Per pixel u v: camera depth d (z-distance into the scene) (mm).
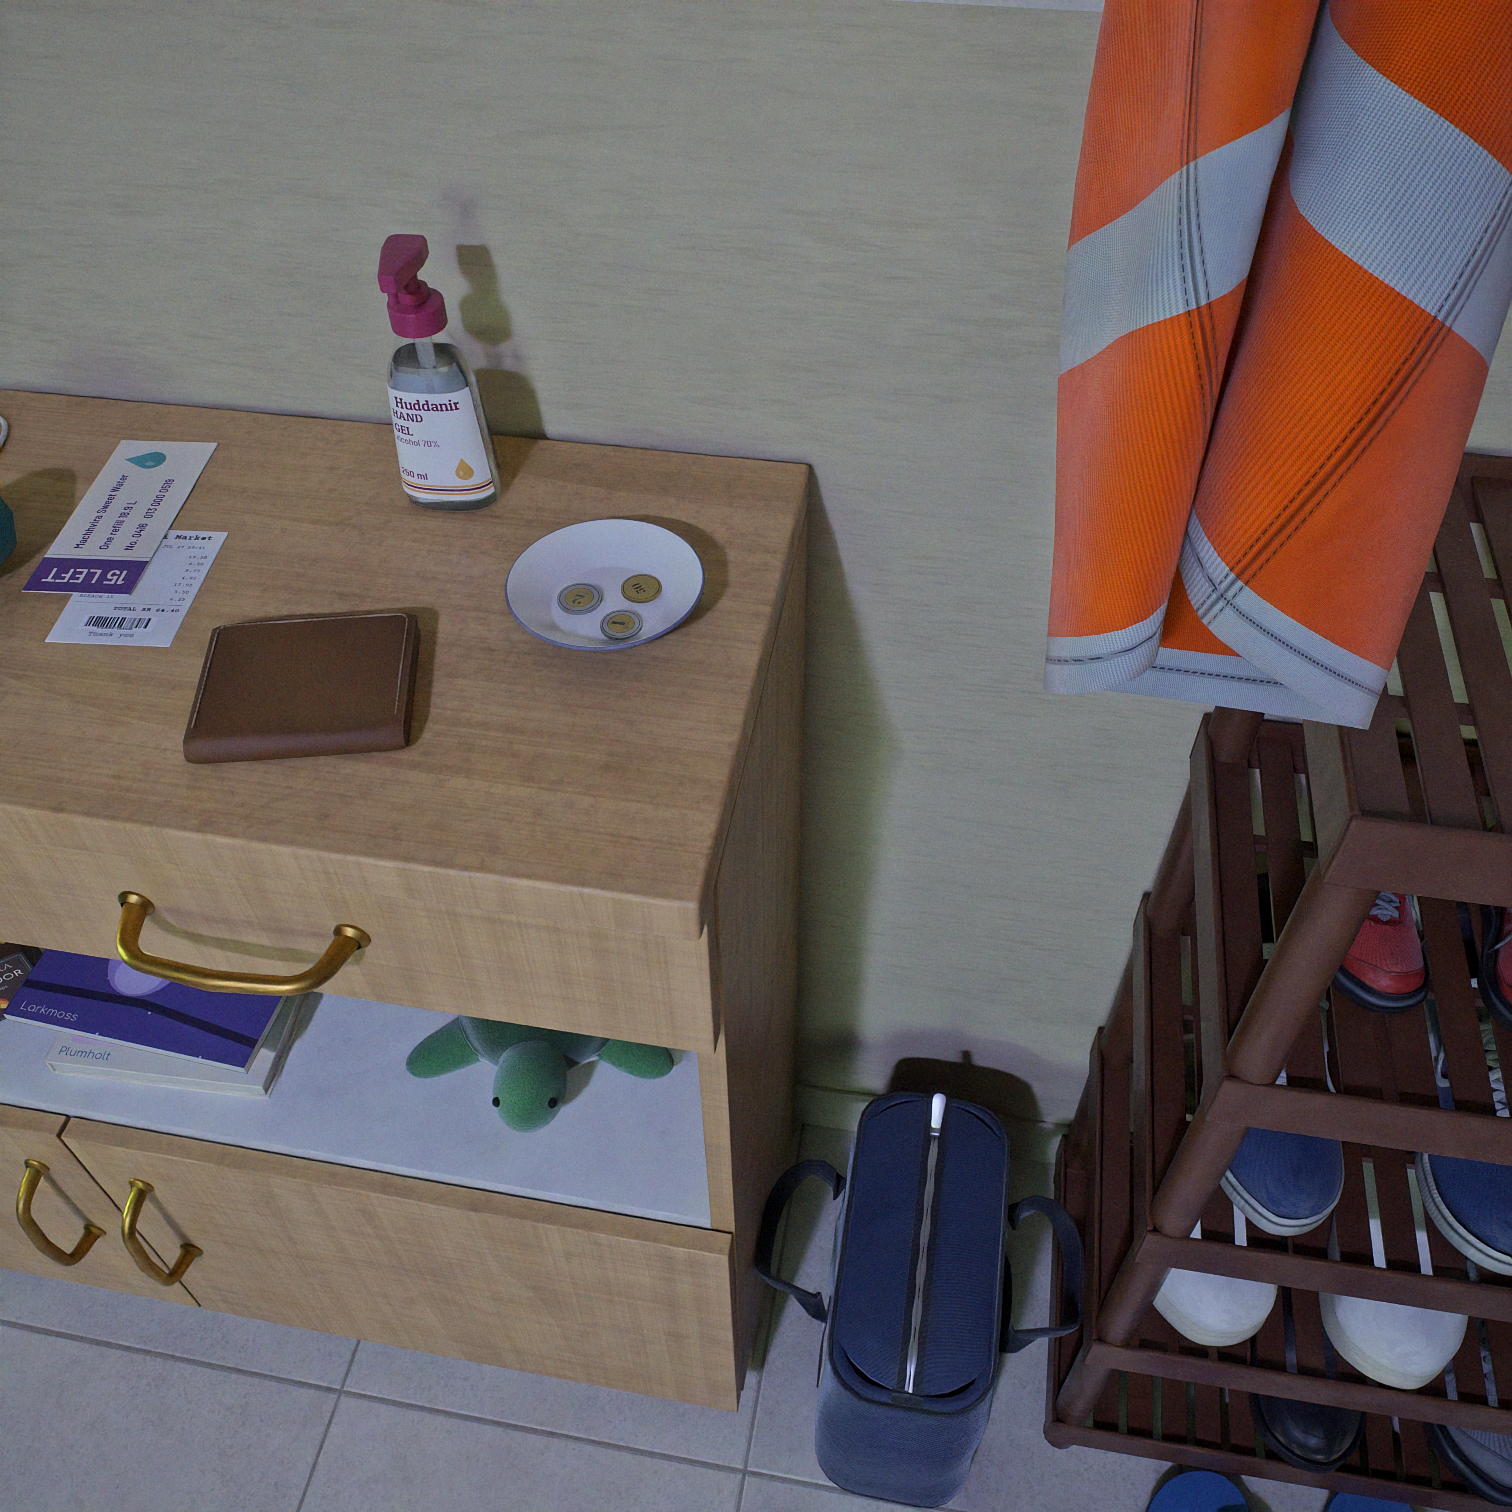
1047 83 675
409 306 739
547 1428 1304
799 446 862
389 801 679
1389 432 508
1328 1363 1221
